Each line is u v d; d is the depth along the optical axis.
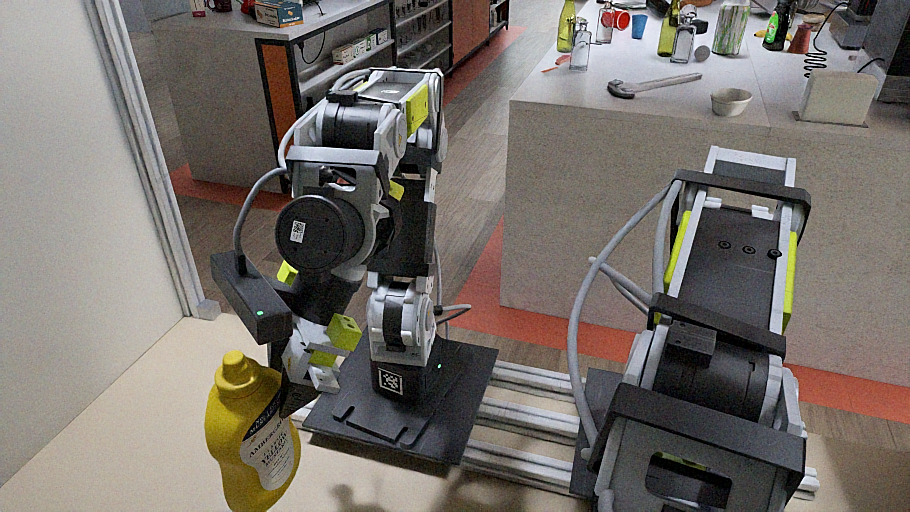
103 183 0.866
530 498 0.767
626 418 0.271
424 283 0.756
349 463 0.813
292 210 0.464
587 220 2.206
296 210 0.464
